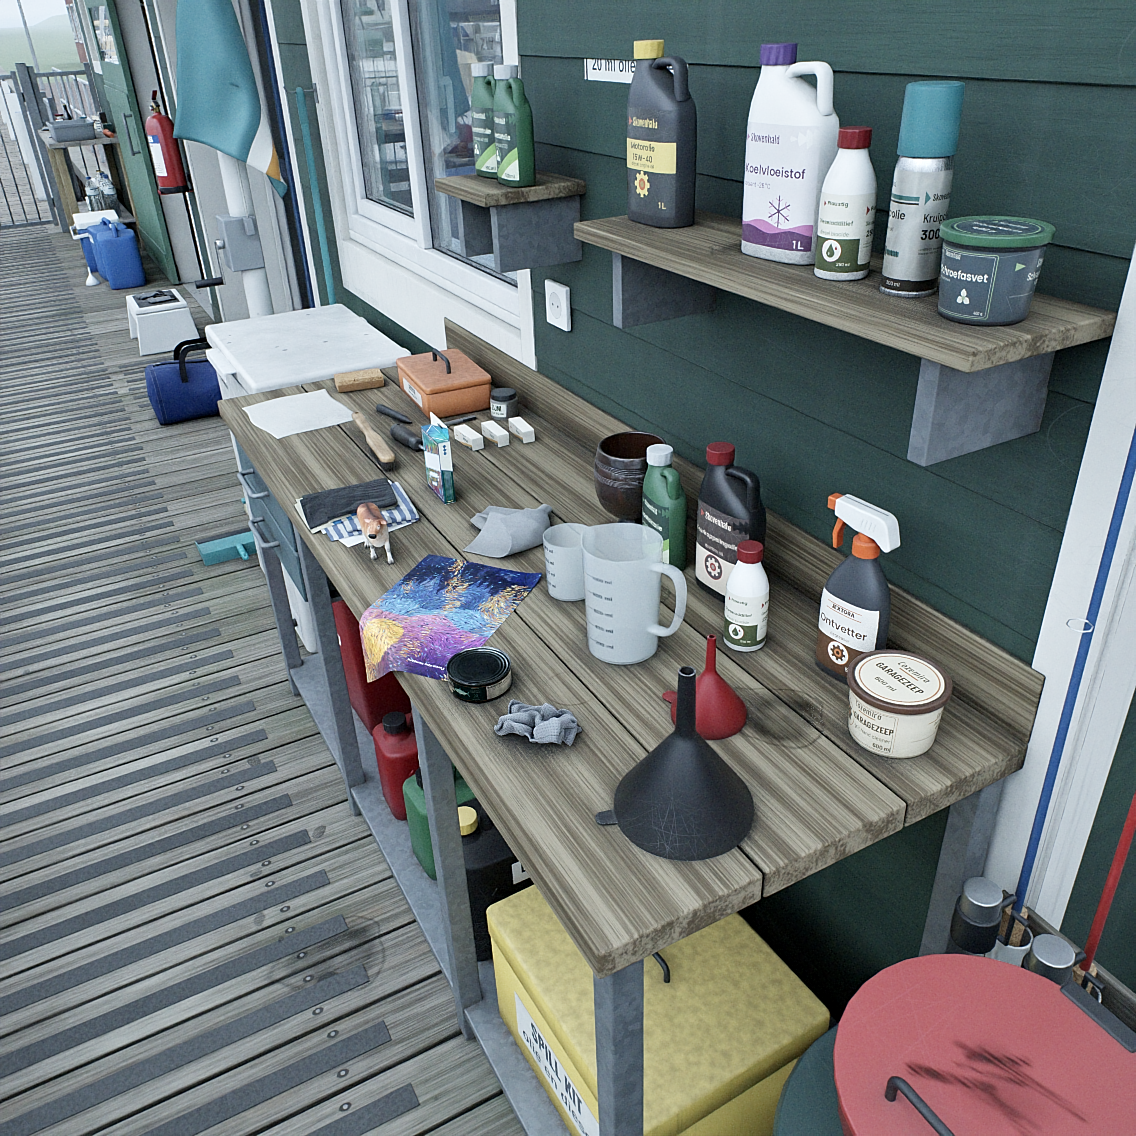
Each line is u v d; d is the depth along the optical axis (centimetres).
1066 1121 85.4
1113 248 91.4
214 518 369.4
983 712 121.2
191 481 400.2
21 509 382.8
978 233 87.9
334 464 196.4
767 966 148.4
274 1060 177.4
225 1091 172.6
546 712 121.4
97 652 294.1
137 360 544.1
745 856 103.3
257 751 251.8
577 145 170.7
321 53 287.4
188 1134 166.0
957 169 104.2
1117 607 102.0
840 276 106.2
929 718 112.2
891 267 99.9
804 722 121.7
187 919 205.9
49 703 272.7
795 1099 101.8
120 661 289.2
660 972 148.2
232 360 259.6
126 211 818.9
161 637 300.0
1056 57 91.3
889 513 116.9
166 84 526.0
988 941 114.7
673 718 122.2
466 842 174.7
